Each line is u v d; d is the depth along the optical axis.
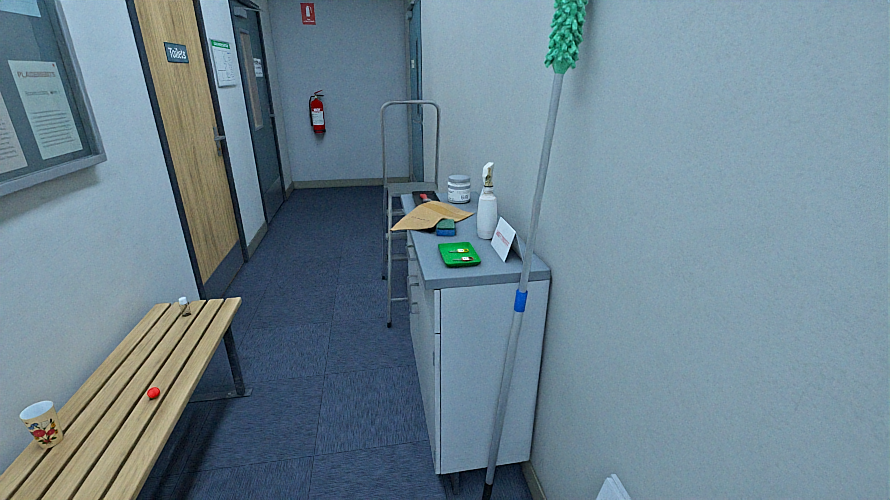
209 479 1.566
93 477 1.080
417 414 1.877
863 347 0.441
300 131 5.321
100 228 1.606
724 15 0.586
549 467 1.351
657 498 0.806
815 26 0.467
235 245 3.188
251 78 4.046
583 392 1.085
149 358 1.540
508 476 1.586
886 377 0.421
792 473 0.529
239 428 1.796
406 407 1.916
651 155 0.762
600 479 1.024
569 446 1.190
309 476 1.582
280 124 5.030
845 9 0.436
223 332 1.723
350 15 4.928
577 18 0.919
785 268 0.522
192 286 2.376
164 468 1.608
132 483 1.065
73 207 1.467
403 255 3.048
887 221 0.413
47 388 1.298
